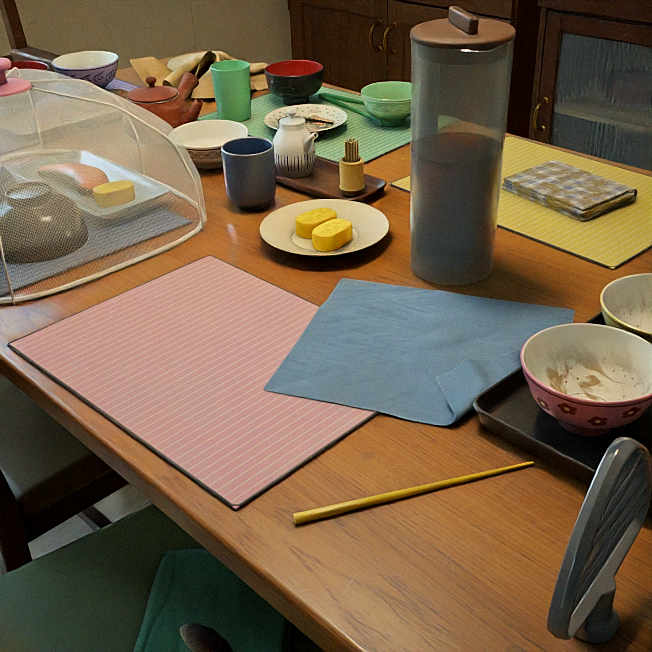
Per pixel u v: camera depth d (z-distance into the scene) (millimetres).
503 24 872
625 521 563
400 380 811
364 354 850
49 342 889
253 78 1661
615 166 1233
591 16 2247
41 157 1345
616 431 736
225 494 690
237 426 763
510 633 575
